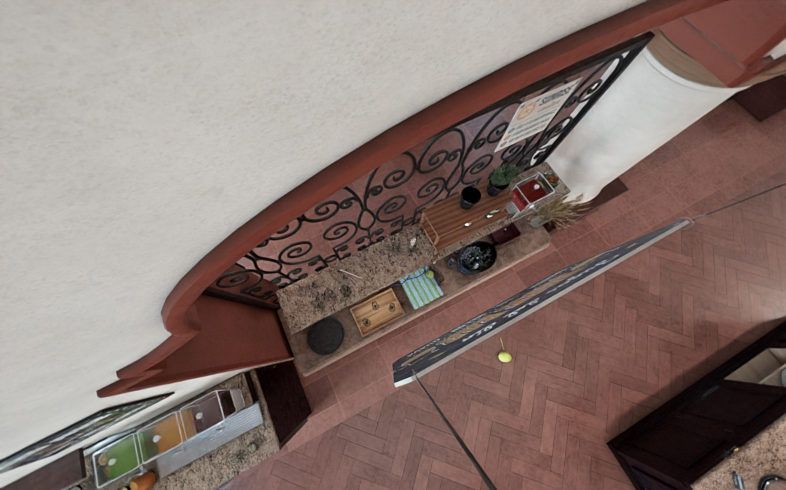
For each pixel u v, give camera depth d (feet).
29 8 0.593
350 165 1.487
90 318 1.713
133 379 2.971
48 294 1.362
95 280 1.434
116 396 3.479
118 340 2.154
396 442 9.134
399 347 10.068
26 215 0.974
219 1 0.725
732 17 3.491
